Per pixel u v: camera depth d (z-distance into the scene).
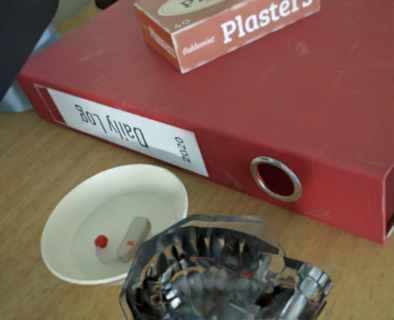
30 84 0.406
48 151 0.407
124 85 0.350
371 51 0.310
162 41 0.352
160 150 0.343
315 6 0.363
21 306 0.297
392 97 0.271
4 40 0.067
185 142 0.314
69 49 0.417
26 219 0.353
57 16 0.609
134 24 0.427
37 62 0.412
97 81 0.364
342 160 0.243
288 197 0.284
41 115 0.438
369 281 0.251
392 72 0.288
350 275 0.256
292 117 0.278
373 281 0.250
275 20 0.354
